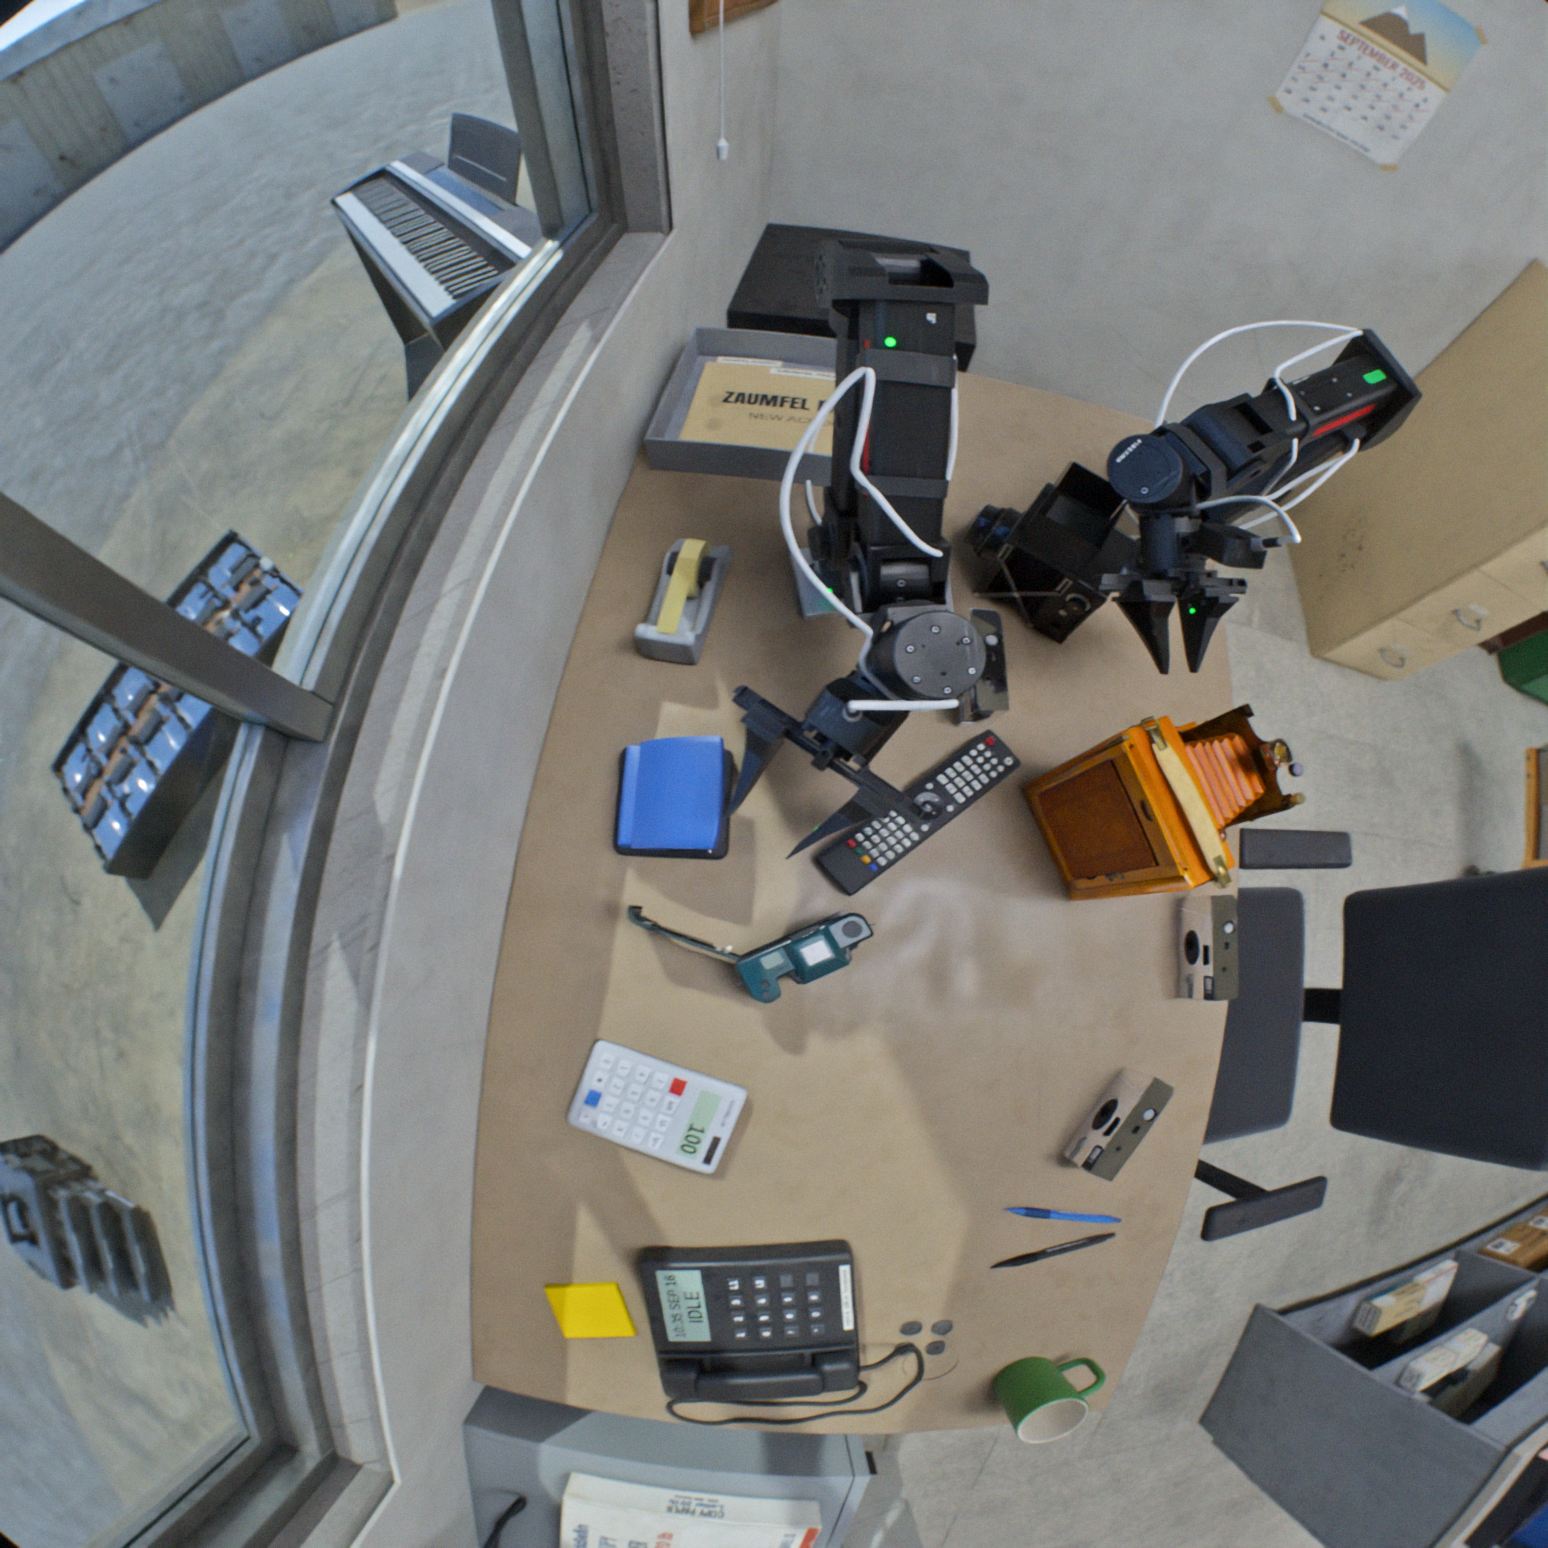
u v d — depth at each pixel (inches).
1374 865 55.97
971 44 22.02
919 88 27.17
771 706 19.82
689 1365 16.89
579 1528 12.50
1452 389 34.41
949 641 16.04
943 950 23.72
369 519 15.27
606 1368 18.33
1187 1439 37.19
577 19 9.83
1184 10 13.41
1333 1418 23.44
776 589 27.02
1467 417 33.65
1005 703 23.68
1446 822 57.99
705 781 21.99
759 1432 18.93
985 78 25.08
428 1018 17.36
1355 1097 27.09
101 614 7.10
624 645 26.06
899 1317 19.70
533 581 20.88
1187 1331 42.27
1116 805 19.02
